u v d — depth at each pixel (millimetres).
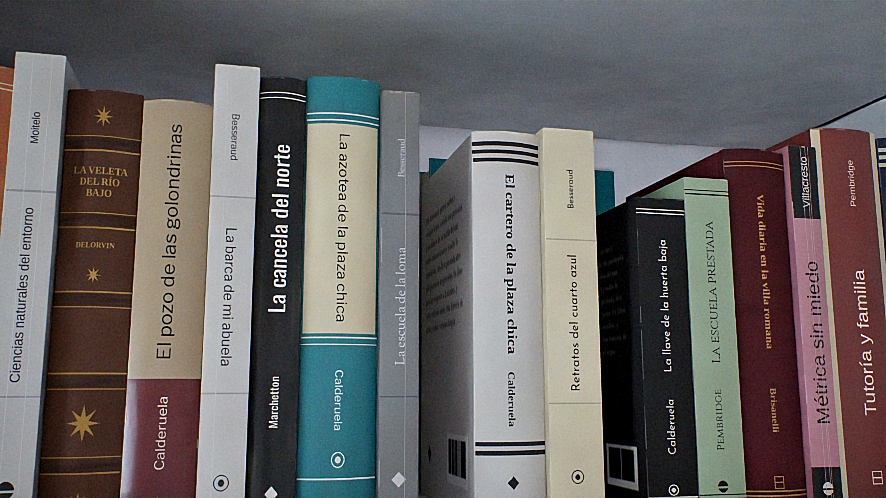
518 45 605
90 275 411
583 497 449
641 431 468
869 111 730
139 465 401
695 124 784
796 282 502
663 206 488
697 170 536
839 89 696
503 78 668
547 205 471
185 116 431
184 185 426
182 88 689
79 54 620
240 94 438
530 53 620
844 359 501
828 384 494
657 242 483
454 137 793
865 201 521
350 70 651
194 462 410
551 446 449
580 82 678
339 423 425
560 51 616
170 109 430
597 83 680
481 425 447
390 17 560
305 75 661
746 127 794
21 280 398
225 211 427
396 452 427
